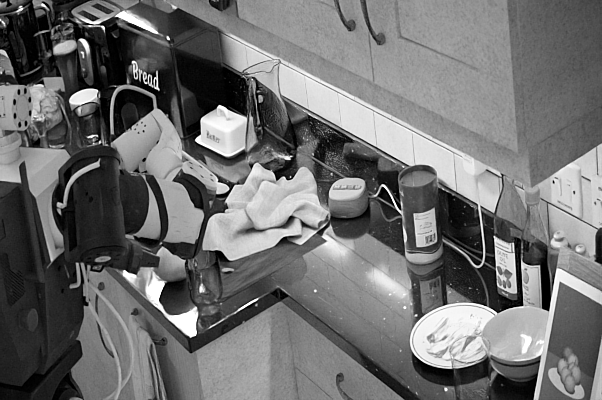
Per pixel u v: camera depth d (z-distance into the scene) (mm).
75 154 2207
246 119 3417
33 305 2262
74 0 4224
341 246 2922
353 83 2397
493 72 1973
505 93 1961
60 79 3908
